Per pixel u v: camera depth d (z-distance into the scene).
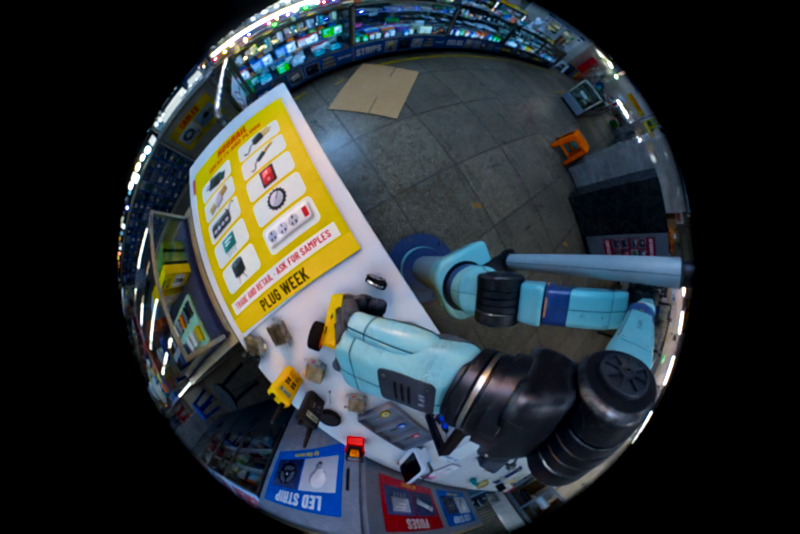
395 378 0.105
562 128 1.647
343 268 0.394
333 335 0.349
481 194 1.441
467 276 0.489
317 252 0.379
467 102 1.405
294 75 0.916
